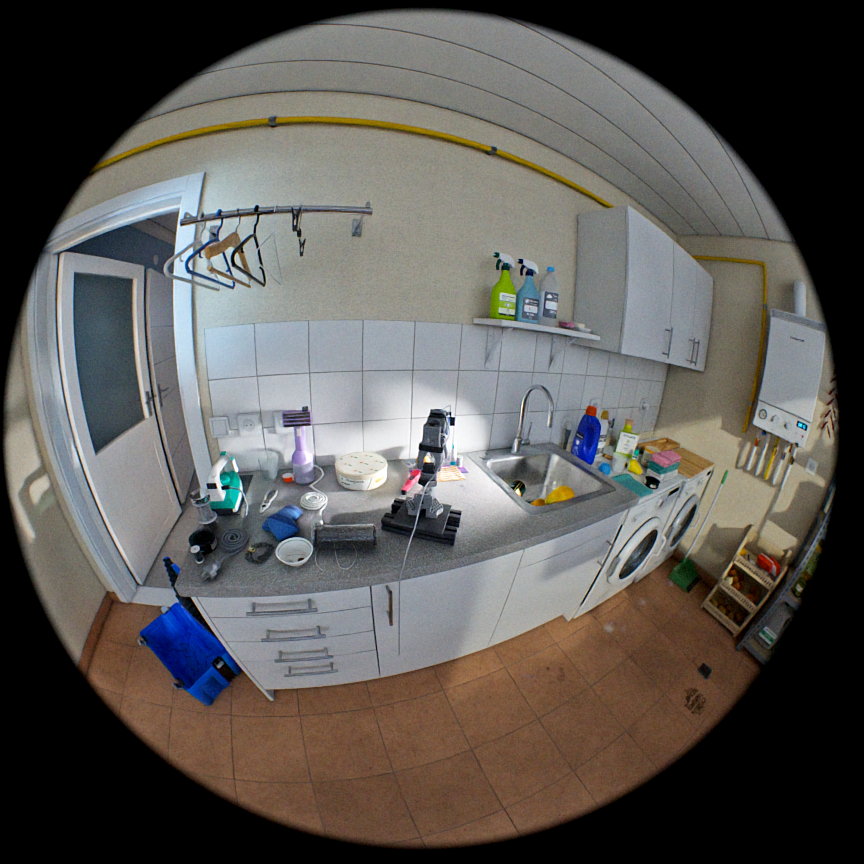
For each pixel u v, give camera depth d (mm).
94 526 909
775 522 909
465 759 691
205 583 550
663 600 1356
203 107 470
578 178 1068
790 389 727
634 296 1020
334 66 480
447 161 898
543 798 452
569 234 1173
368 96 684
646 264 988
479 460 1316
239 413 1009
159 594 1198
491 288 1159
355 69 514
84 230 478
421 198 937
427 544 798
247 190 725
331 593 708
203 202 679
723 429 1371
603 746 617
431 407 1263
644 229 921
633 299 1023
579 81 442
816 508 599
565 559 1033
